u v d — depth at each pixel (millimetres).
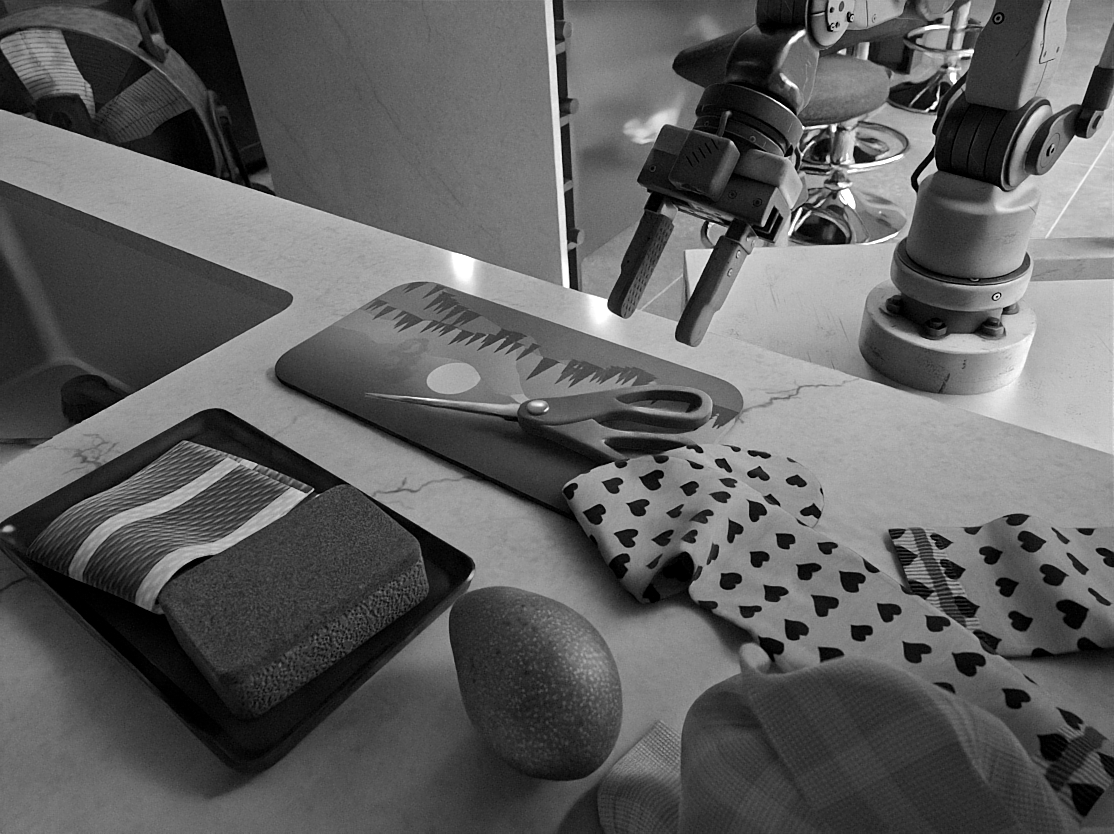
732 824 251
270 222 744
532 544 426
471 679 314
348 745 345
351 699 361
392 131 1990
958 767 234
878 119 3416
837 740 252
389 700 360
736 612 379
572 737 295
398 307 610
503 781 329
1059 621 364
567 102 1778
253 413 525
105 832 323
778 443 477
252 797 330
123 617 399
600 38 2340
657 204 477
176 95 2369
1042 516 423
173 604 361
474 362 549
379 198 2143
